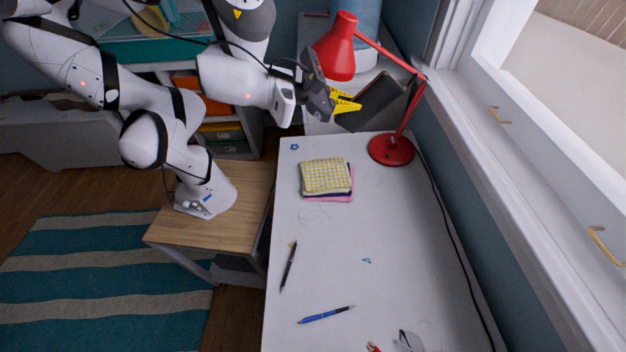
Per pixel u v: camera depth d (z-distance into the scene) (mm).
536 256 396
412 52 957
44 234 1486
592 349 319
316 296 575
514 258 501
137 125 525
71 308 1216
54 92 1486
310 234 676
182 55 1214
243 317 1166
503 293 539
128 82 520
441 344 507
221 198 800
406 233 667
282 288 583
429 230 670
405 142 867
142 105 574
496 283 560
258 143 1814
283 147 903
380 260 623
